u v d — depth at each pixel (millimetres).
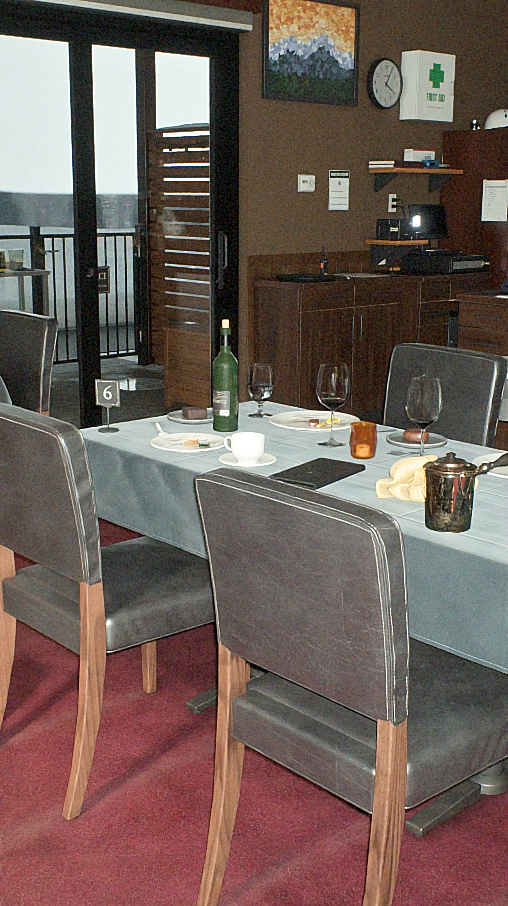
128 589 2630
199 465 2734
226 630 2068
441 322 6958
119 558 2853
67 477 2337
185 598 2621
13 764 2757
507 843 2437
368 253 7082
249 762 2775
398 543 1706
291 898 2242
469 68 7443
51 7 5300
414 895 2254
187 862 2360
